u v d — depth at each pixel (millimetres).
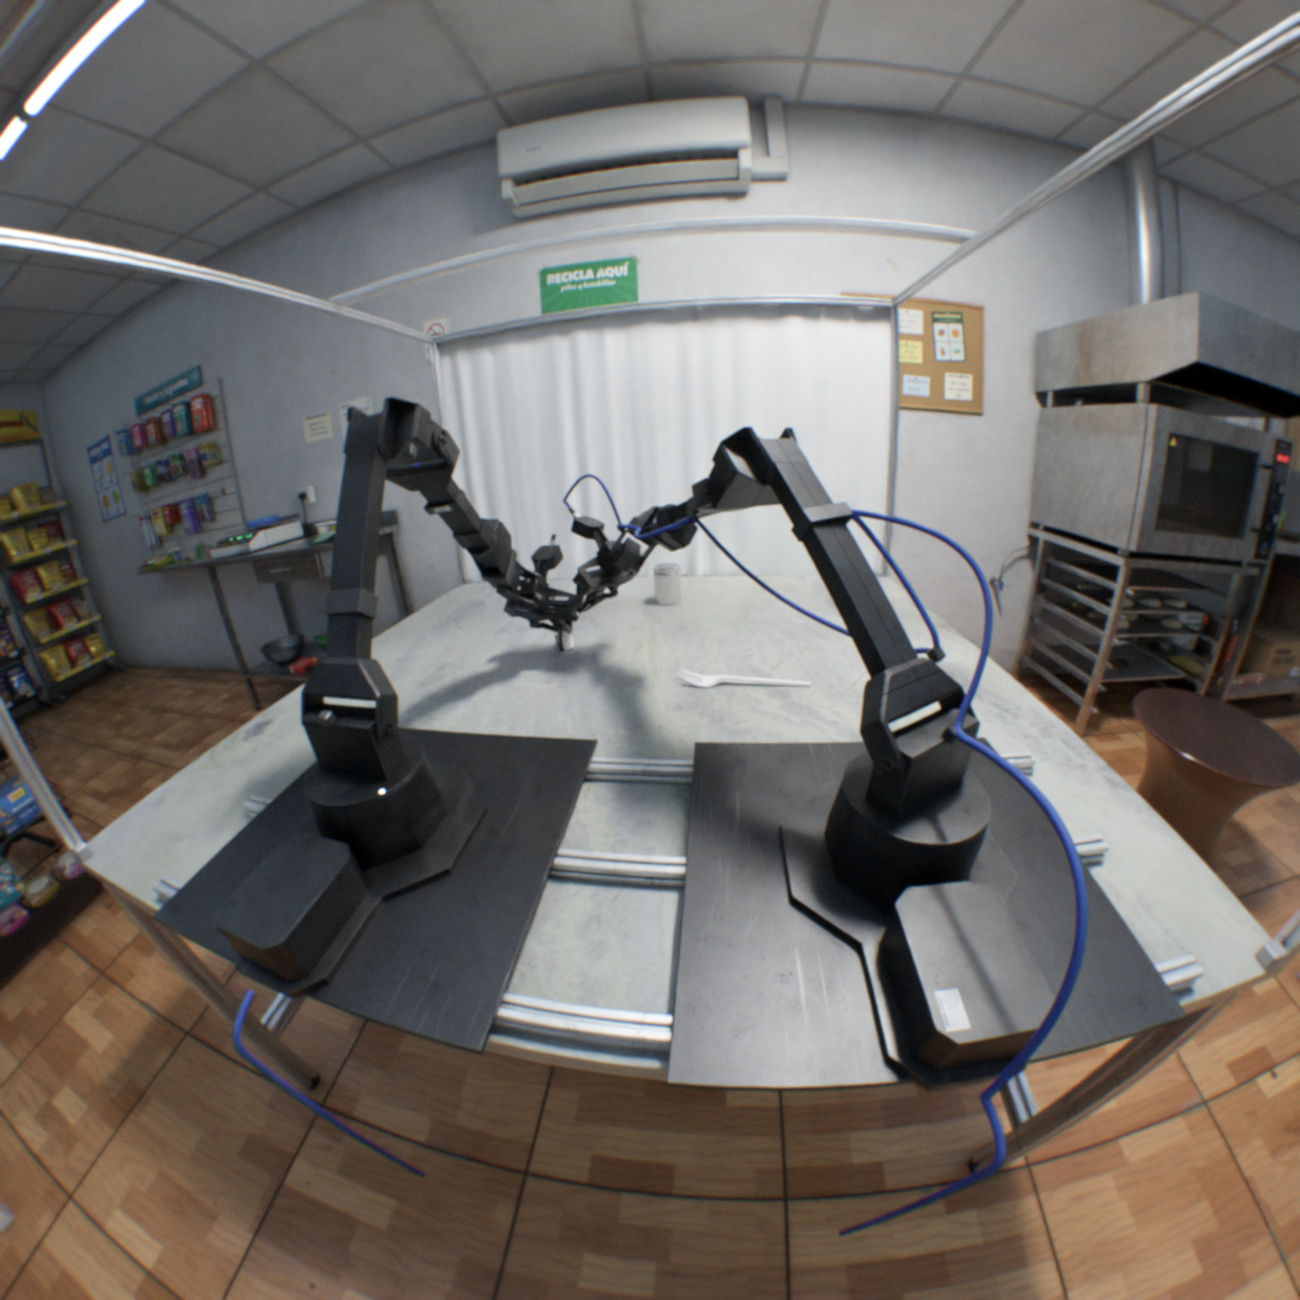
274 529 1987
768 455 403
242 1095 581
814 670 783
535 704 732
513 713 709
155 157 858
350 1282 330
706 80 1157
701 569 1405
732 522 1340
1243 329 689
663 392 1223
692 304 1097
